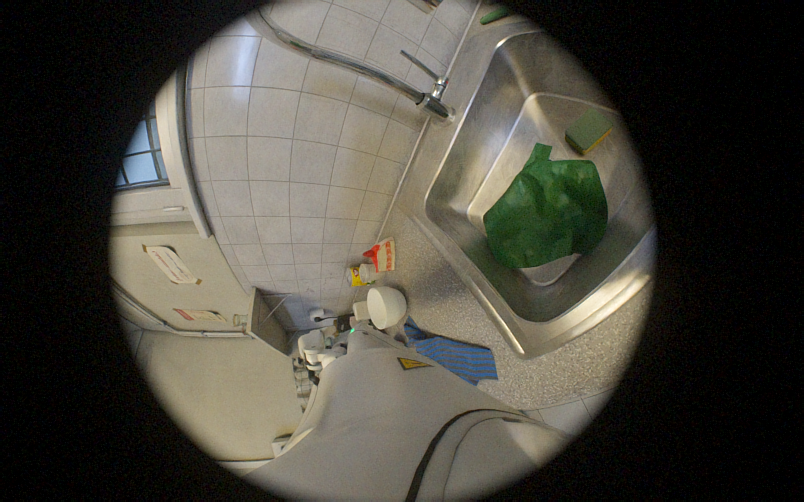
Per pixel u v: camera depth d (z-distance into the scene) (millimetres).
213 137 138
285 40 55
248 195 256
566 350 80
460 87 185
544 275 210
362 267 505
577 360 63
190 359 360
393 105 241
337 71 158
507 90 156
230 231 284
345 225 438
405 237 394
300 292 587
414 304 361
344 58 110
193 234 230
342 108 217
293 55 107
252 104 140
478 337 201
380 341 108
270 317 576
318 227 404
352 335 106
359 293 740
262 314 476
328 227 419
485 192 334
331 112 216
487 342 185
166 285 236
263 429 323
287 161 251
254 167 224
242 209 268
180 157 108
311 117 209
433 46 143
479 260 238
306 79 150
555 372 82
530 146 205
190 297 332
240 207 262
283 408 475
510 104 181
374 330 133
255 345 689
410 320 369
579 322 75
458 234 296
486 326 192
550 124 147
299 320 782
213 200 214
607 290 52
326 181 322
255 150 203
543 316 127
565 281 148
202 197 193
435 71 192
